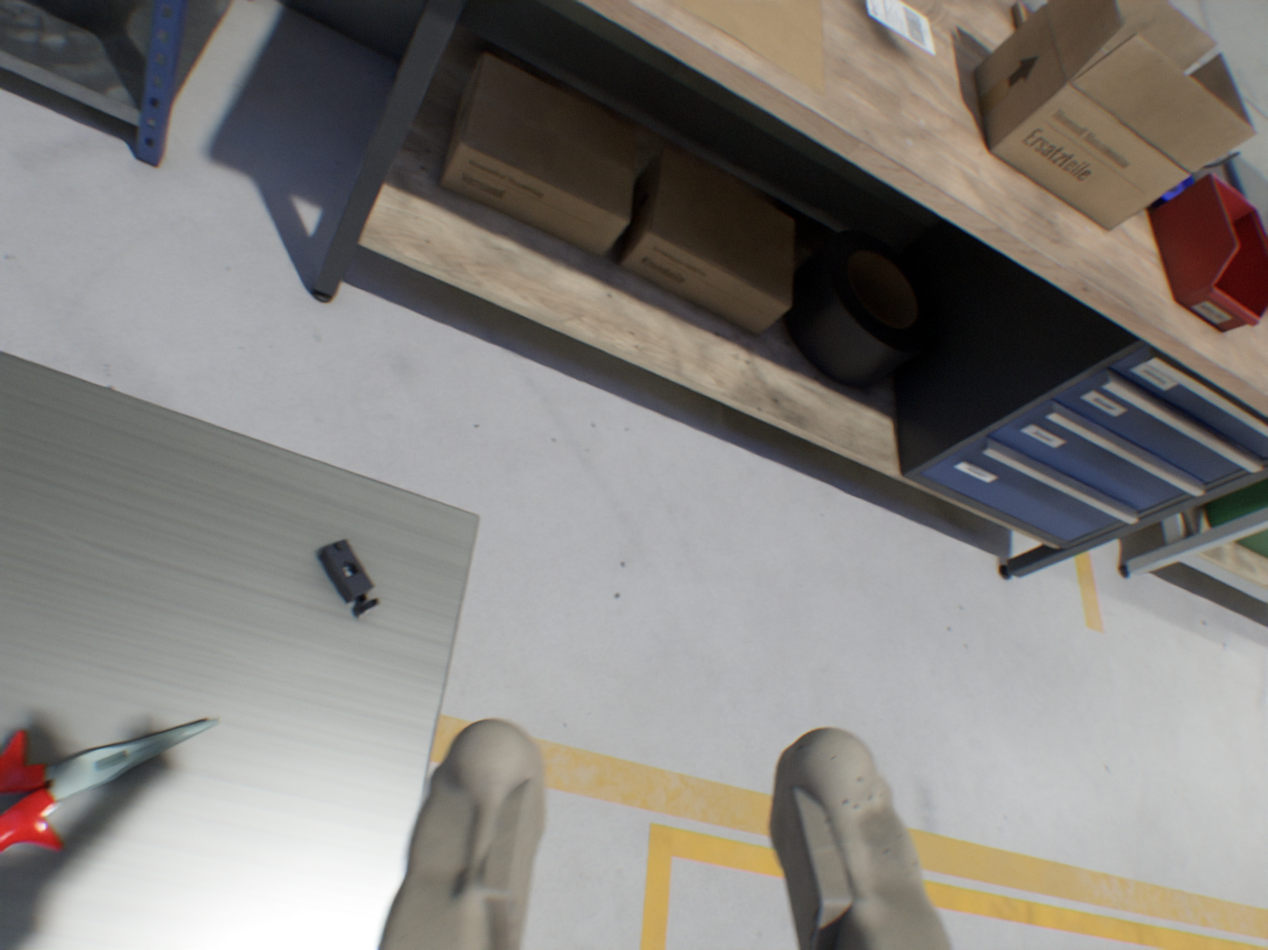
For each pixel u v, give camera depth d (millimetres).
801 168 2272
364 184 1480
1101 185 1475
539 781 181
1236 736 2692
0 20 1521
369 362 1743
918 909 152
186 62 1679
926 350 2134
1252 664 2917
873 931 147
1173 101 1323
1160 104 1331
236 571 573
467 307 1919
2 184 1527
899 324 2116
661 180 1881
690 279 1899
